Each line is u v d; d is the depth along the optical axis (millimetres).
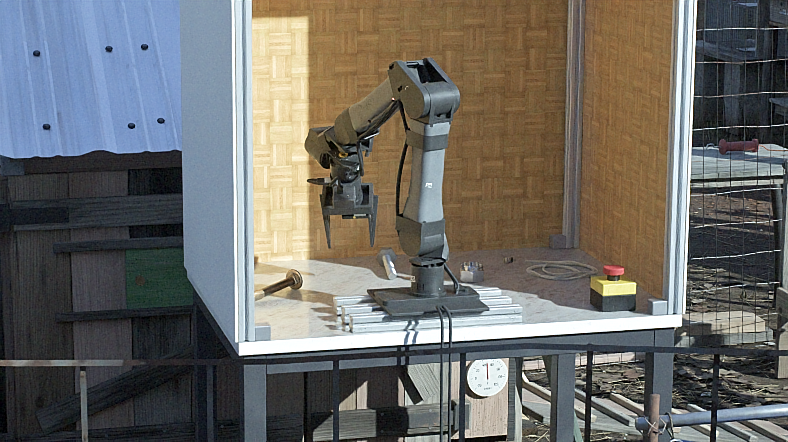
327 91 4096
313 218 4144
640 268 3937
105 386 4403
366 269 4076
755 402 6002
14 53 4355
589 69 4166
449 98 3601
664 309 3731
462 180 4211
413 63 3650
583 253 4229
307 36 4061
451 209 4218
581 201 4252
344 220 4163
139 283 4349
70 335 4378
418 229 3646
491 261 4152
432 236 3666
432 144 3607
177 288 4407
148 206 4344
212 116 3649
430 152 3614
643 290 3917
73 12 4459
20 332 4347
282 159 4101
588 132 4190
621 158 4009
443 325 3559
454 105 3613
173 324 4434
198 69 3783
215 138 3628
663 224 3809
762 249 8081
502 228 4257
